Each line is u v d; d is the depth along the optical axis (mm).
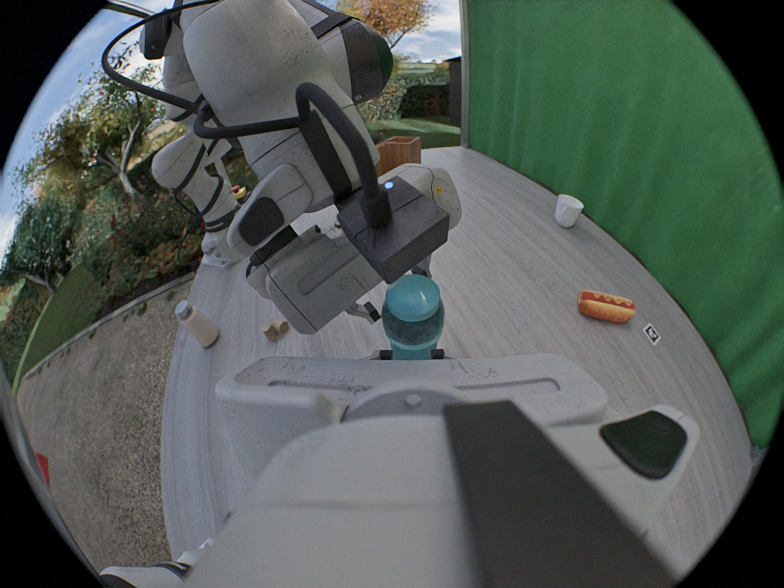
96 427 871
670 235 354
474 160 1003
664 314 358
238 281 559
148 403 1131
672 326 331
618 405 269
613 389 290
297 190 133
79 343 1549
